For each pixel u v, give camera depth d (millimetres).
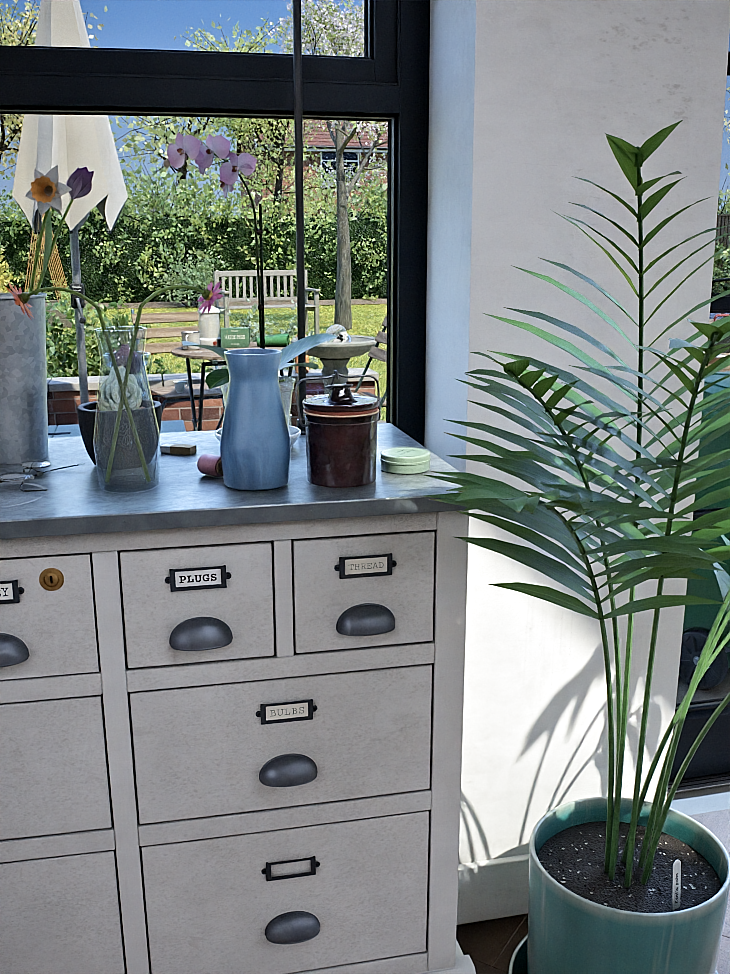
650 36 1406
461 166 1443
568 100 1402
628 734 1697
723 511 1035
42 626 1141
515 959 1553
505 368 869
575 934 1345
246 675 1214
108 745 1195
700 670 1334
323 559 1201
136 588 1156
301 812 1279
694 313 1530
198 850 1260
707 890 1404
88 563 1136
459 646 1272
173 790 1231
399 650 1254
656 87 1427
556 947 1380
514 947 1642
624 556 1200
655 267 1496
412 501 1178
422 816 1325
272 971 1332
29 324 1318
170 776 1225
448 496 979
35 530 1083
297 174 1471
